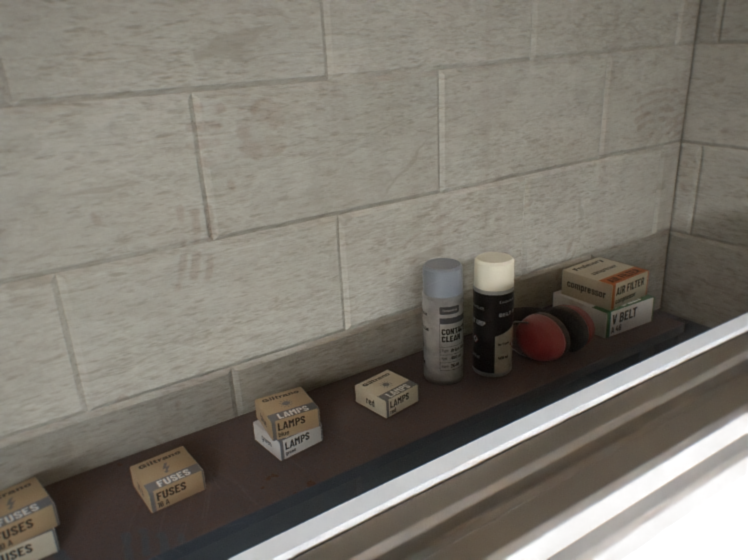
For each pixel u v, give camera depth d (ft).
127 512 2.731
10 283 2.643
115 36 2.588
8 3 2.376
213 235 3.049
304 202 3.243
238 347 3.270
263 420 3.049
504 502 0.399
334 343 3.593
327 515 0.373
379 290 3.663
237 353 3.276
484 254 3.523
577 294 4.136
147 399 3.087
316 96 3.121
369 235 3.520
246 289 3.204
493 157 3.851
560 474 0.421
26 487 2.600
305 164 3.188
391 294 3.719
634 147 4.538
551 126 4.040
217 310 3.151
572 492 0.383
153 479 2.763
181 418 3.211
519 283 4.286
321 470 2.925
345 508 0.378
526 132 3.940
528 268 4.289
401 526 0.363
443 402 3.400
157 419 3.142
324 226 3.348
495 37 3.610
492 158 3.849
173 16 2.683
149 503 2.707
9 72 2.441
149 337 3.004
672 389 0.483
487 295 3.448
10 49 2.416
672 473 0.422
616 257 4.777
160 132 2.779
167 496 2.737
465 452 0.422
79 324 2.820
